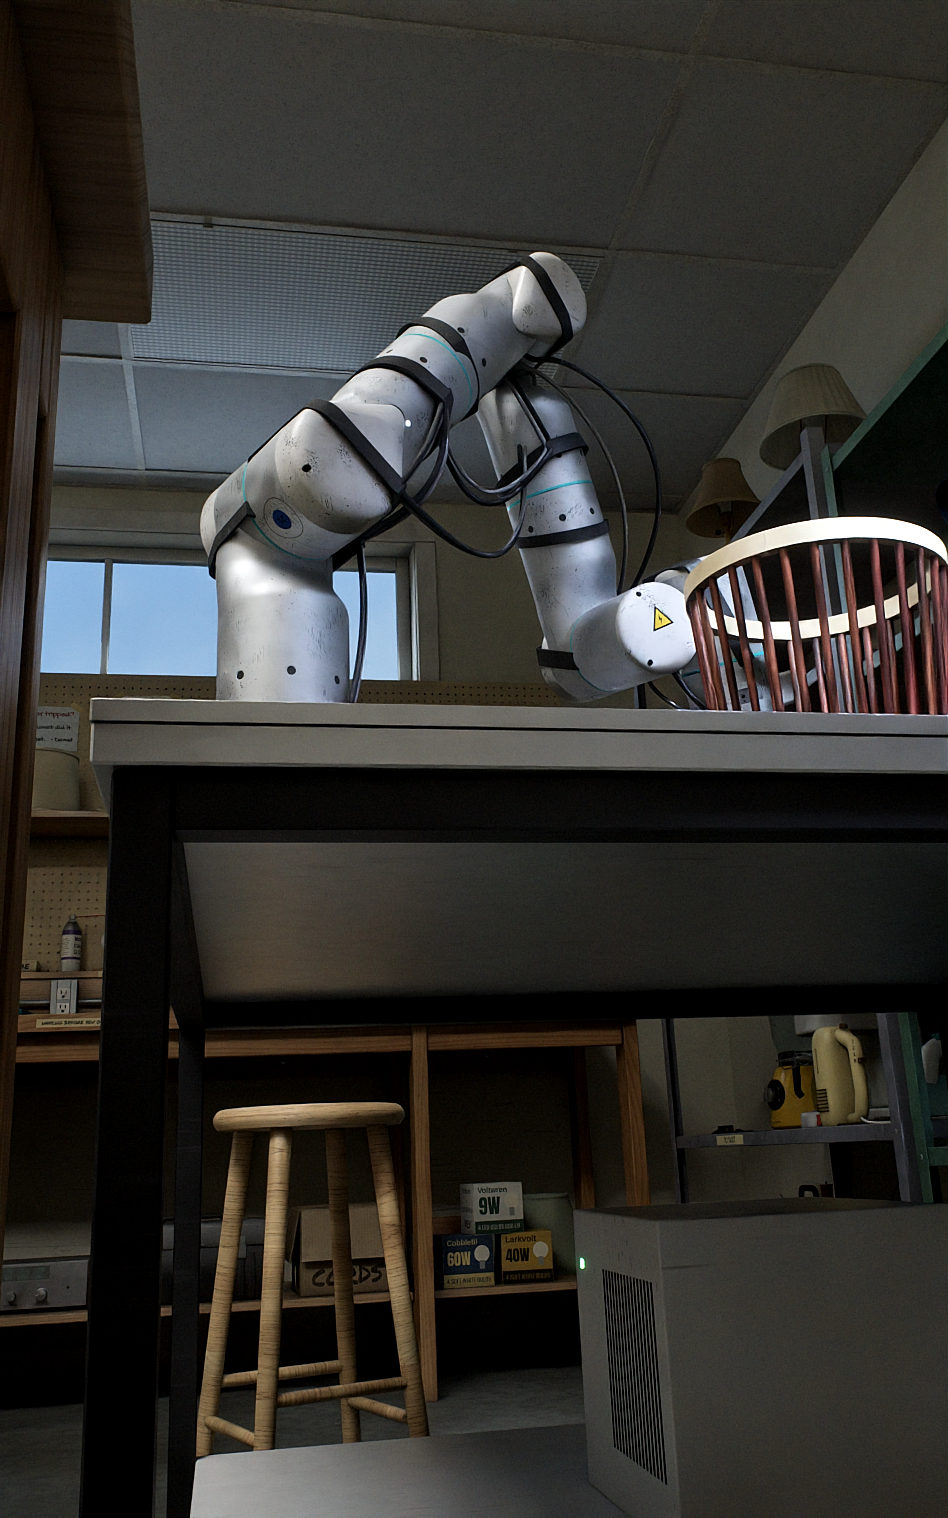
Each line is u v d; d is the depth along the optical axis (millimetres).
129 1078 612
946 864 979
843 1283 1108
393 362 1266
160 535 4251
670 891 1035
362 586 1237
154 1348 580
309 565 1242
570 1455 1405
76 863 3840
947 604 1213
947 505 2232
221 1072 3720
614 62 2687
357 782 676
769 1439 1059
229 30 2570
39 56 401
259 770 668
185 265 3228
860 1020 2824
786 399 3005
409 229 3145
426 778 684
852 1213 1128
